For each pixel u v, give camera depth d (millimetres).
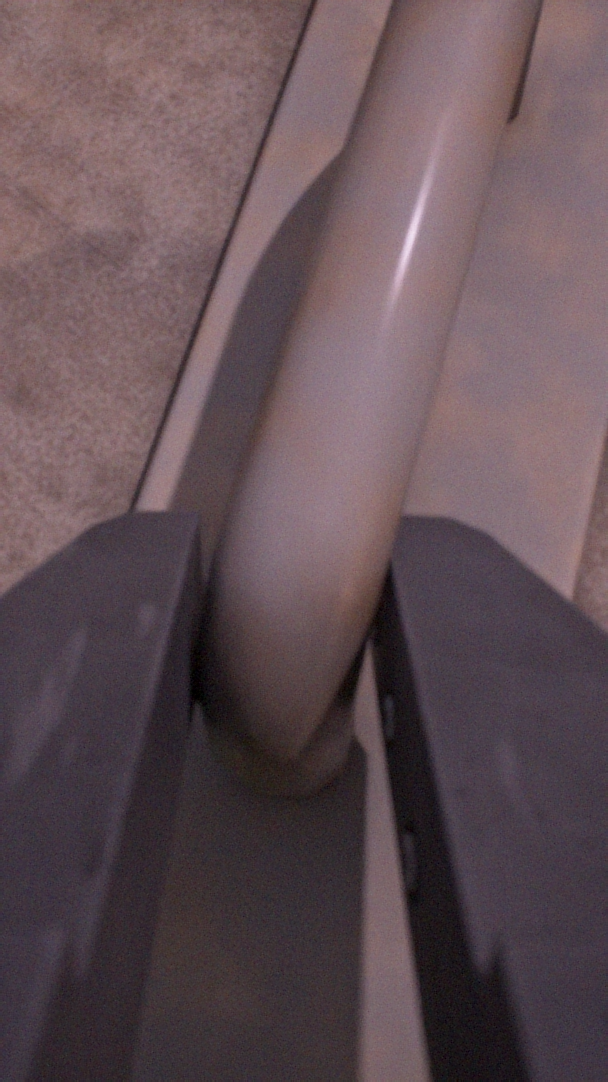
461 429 156
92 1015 54
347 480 95
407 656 85
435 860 67
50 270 194
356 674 101
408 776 83
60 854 60
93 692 77
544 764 70
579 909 57
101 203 198
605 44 177
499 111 114
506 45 115
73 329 188
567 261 163
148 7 215
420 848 75
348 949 132
